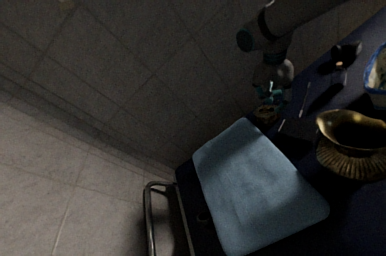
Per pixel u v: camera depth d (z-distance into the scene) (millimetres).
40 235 315
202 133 819
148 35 475
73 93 520
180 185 694
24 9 357
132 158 747
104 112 598
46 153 444
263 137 474
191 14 469
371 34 485
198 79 620
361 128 260
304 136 431
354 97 424
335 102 453
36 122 475
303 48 652
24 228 301
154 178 818
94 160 579
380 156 239
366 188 315
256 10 507
